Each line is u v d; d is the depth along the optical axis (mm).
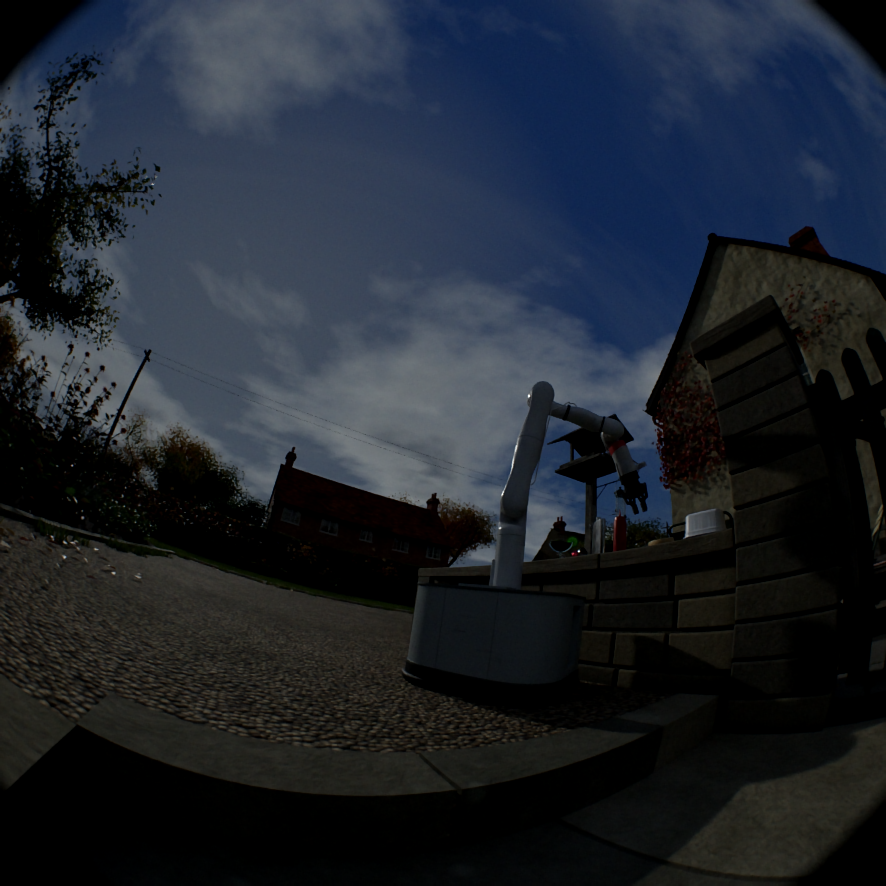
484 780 313
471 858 219
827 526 491
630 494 1267
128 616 582
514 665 755
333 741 387
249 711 400
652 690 788
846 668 359
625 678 890
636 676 860
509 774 331
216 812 163
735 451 798
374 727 481
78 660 253
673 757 441
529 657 759
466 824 266
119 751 143
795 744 283
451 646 850
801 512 569
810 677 377
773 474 671
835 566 439
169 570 1856
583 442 2781
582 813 312
